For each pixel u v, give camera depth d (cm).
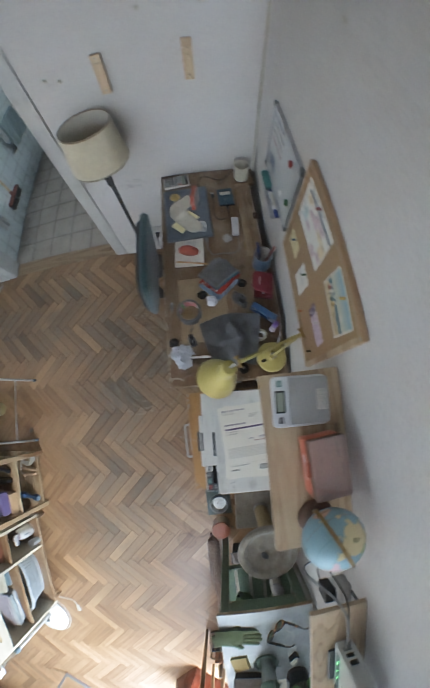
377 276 43.2
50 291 198.2
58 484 171.7
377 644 39.7
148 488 171.7
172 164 124.3
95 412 181.2
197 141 111.5
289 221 88.5
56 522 166.3
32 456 163.1
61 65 61.9
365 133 35.8
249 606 93.7
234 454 104.4
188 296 116.5
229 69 76.2
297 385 62.9
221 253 120.2
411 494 36.7
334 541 41.5
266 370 109.7
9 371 187.0
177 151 116.2
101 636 147.9
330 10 29.3
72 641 145.7
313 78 45.7
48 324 193.2
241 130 107.2
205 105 92.1
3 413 178.9
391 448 43.3
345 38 29.8
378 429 47.9
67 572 158.7
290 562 107.3
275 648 82.9
